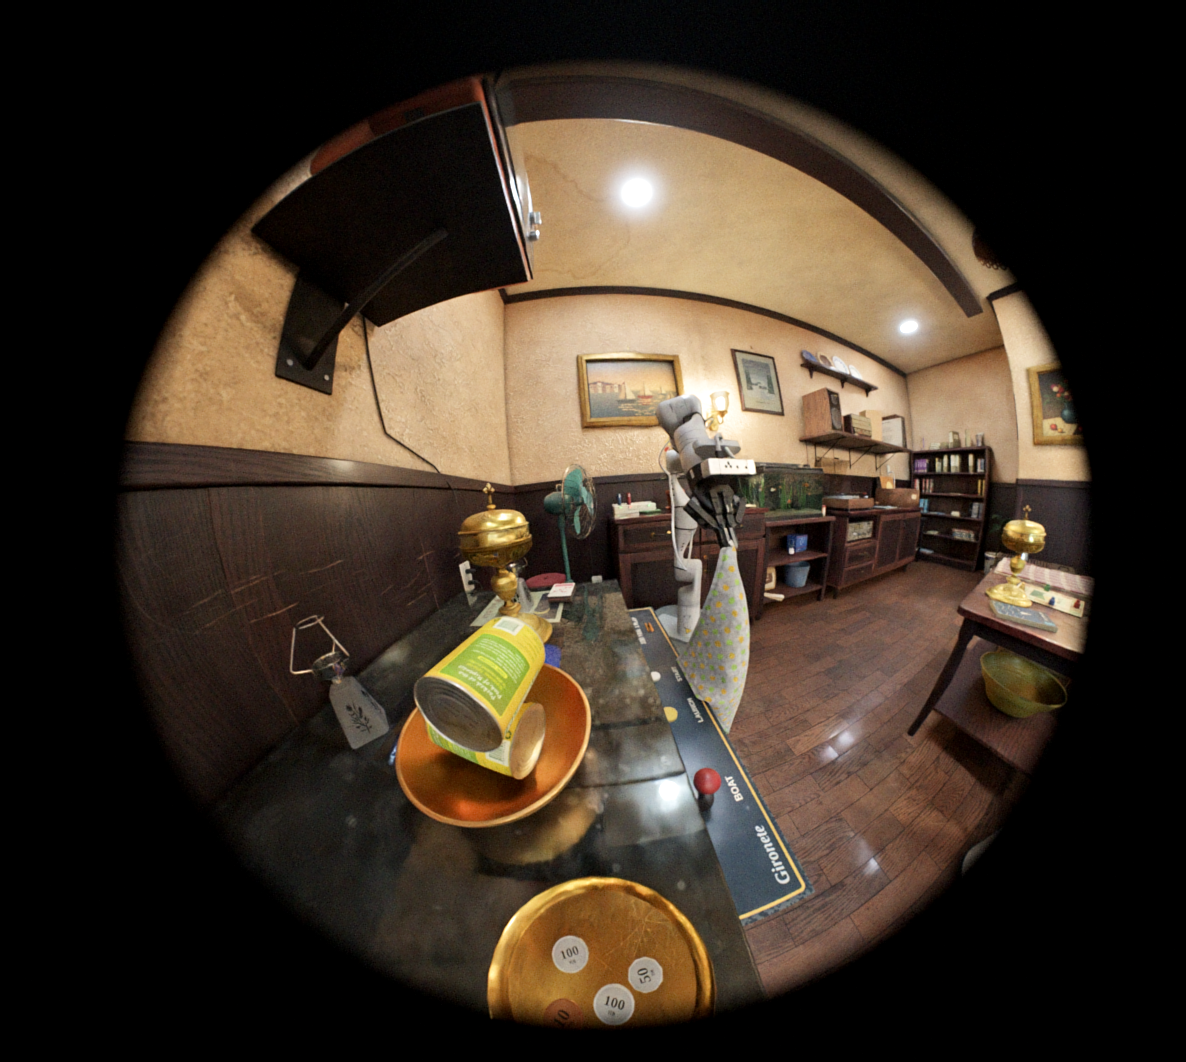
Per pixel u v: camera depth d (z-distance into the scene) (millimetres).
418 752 144
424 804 90
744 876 82
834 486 1607
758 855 97
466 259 235
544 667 264
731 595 336
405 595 476
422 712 126
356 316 247
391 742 208
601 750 201
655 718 238
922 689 439
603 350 1318
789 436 1504
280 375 142
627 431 1446
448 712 121
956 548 1172
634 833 113
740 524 1157
